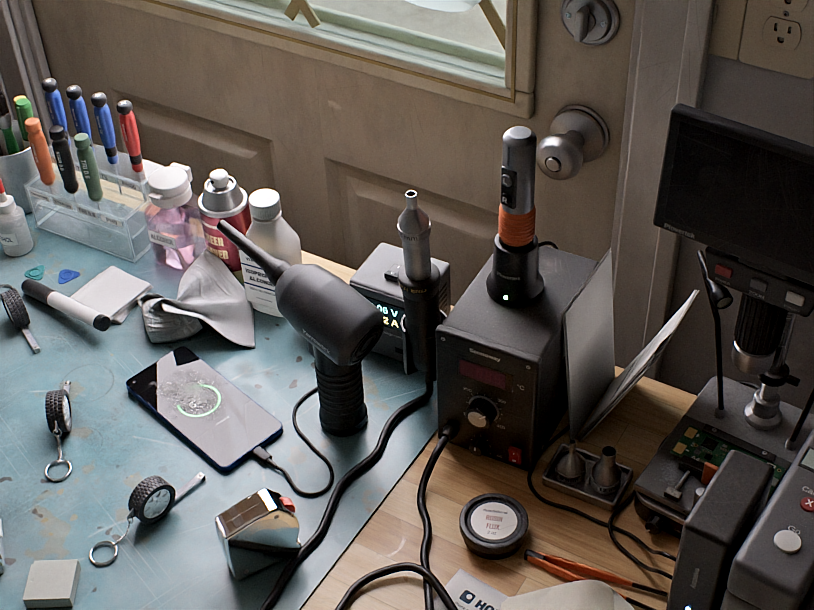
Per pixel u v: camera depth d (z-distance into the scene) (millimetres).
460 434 1088
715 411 1079
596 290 1061
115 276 1286
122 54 1612
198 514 1055
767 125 1121
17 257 1339
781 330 901
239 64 1501
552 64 1247
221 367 1194
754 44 1072
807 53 1049
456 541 1026
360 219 1562
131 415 1148
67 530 1046
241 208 1224
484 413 1030
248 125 1564
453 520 1043
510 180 952
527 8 1205
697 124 813
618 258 1307
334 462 1095
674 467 1025
